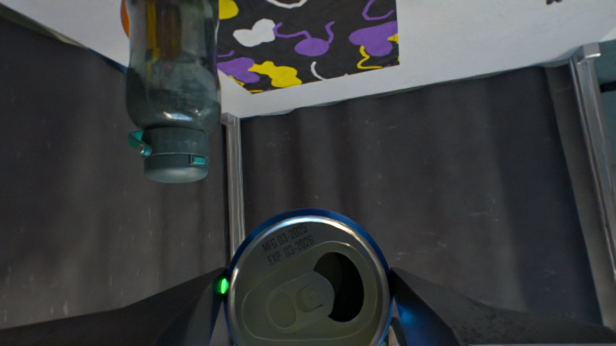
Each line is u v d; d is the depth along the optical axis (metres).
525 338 0.069
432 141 0.760
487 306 0.085
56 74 0.474
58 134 0.466
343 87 0.744
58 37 0.587
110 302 0.517
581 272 0.642
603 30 0.581
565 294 0.648
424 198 0.757
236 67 0.608
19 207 0.417
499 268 0.690
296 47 0.555
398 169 0.783
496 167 0.722
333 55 0.592
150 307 0.083
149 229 0.595
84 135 0.493
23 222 0.419
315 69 0.641
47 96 0.461
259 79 0.666
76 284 0.460
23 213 0.420
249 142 0.901
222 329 0.792
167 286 0.631
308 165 0.829
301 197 0.836
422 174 0.764
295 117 0.860
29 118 0.439
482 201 0.715
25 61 0.442
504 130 0.725
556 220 0.664
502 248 0.696
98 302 0.492
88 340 0.067
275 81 0.681
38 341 0.066
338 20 0.488
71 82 0.488
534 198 0.687
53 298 0.435
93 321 0.074
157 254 0.601
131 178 0.584
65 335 0.068
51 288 0.435
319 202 0.813
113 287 0.526
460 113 0.751
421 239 0.748
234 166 0.852
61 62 0.481
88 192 0.490
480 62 0.671
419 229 0.752
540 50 0.639
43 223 0.438
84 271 0.472
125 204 0.568
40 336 0.068
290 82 0.693
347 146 0.815
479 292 0.694
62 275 0.447
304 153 0.836
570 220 0.658
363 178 0.787
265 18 0.469
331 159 0.832
